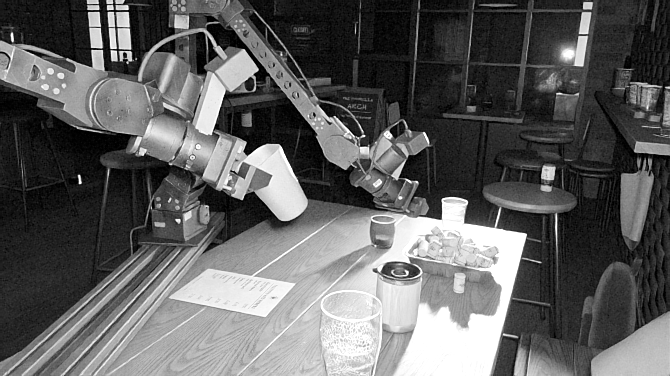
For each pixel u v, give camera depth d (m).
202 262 1.179
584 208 4.295
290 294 1.039
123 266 1.050
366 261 1.213
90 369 0.731
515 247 1.329
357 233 1.395
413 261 1.156
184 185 1.146
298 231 1.397
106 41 6.541
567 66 4.487
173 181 1.153
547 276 2.953
